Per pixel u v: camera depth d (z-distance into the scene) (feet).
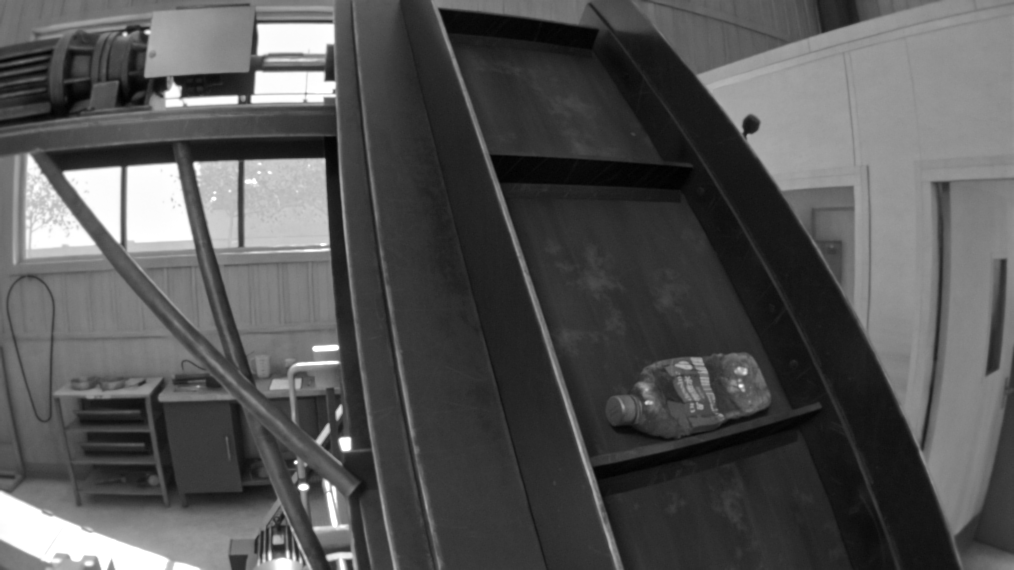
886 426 1.697
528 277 1.558
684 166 2.663
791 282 2.186
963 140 5.100
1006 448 7.141
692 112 2.734
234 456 11.431
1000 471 7.191
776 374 2.263
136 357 12.048
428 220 2.151
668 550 1.674
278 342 13.311
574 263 2.345
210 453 11.235
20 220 10.966
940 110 5.367
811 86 7.480
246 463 12.681
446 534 1.465
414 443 1.610
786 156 8.183
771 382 2.228
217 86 3.415
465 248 2.062
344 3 3.179
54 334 11.161
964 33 4.740
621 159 2.547
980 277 6.206
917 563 1.459
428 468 1.573
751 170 2.375
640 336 2.198
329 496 5.765
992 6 4.204
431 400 1.709
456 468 1.595
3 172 10.374
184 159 2.724
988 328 6.440
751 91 8.761
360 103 2.544
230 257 12.768
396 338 1.809
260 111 2.863
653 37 2.976
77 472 11.438
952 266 5.774
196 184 2.732
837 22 18.129
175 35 2.780
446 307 1.932
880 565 1.604
